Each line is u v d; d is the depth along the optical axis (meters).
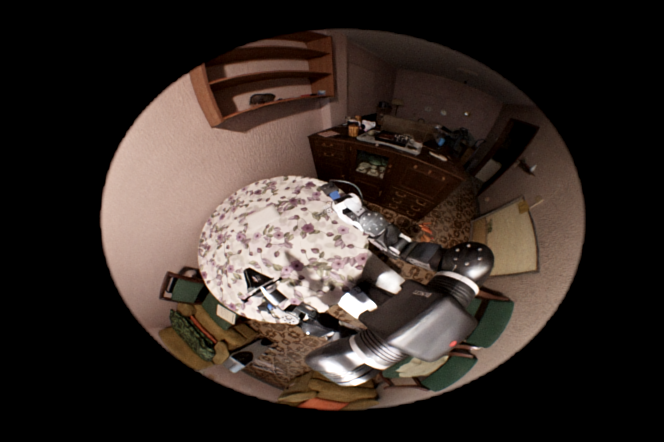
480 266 0.126
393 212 1.595
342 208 0.318
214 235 0.652
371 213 0.321
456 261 0.166
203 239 0.630
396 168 0.979
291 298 0.484
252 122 0.594
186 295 0.422
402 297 0.173
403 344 0.071
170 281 0.411
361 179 1.325
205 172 0.565
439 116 1.757
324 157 1.251
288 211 0.742
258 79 0.244
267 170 1.072
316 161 1.368
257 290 0.245
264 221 0.704
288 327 0.857
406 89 1.401
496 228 0.948
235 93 0.271
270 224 0.697
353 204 0.314
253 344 0.512
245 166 0.842
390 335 0.086
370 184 1.339
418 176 0.934
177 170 0.359
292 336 0.790
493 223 1.030
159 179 0.261
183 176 0.423
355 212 0.315
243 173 0.868
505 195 0.957
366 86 1.020
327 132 1.056
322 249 0.621
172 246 0.476
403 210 1.443
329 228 0.681
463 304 0.104
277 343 0.695
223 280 0.498
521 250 0.480
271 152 0.968
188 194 0.520
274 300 0.248
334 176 1.492
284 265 0.574
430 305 0.103
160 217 0.349
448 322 0.079
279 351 0.624
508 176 0.894
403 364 0.306
